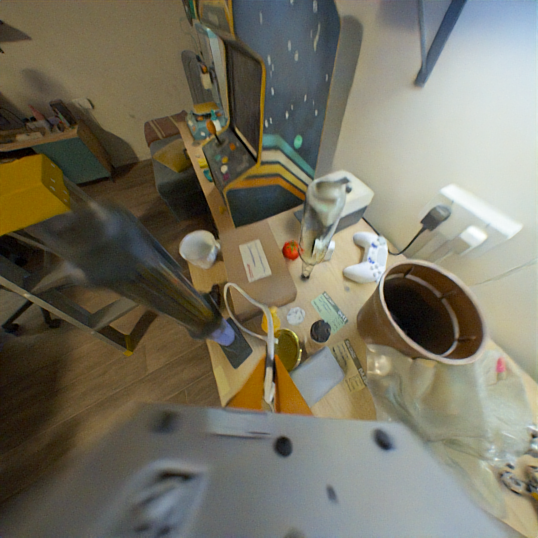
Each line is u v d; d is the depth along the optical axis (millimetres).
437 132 357
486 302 387
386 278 334
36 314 1275
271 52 335
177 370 1093
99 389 1040
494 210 323
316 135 513
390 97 410
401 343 262
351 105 506
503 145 289
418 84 352
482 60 277
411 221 472
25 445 913
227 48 497
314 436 52
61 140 1654
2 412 983
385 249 464
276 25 312
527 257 310
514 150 281
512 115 271
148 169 2280
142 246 102
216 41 771
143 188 2067
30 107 1588
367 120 479
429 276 316
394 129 427
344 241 536
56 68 1618
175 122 1977
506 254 332
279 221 581
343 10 433
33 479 850
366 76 441
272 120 423
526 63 245
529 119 259
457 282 286
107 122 2007
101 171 1951
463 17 279
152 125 1921
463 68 297
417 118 379
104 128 2028
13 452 899
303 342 384
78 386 1048
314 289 451
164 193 1437
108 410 989
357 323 396
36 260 1525
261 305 232
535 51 237
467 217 334
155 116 2166
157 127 1905
